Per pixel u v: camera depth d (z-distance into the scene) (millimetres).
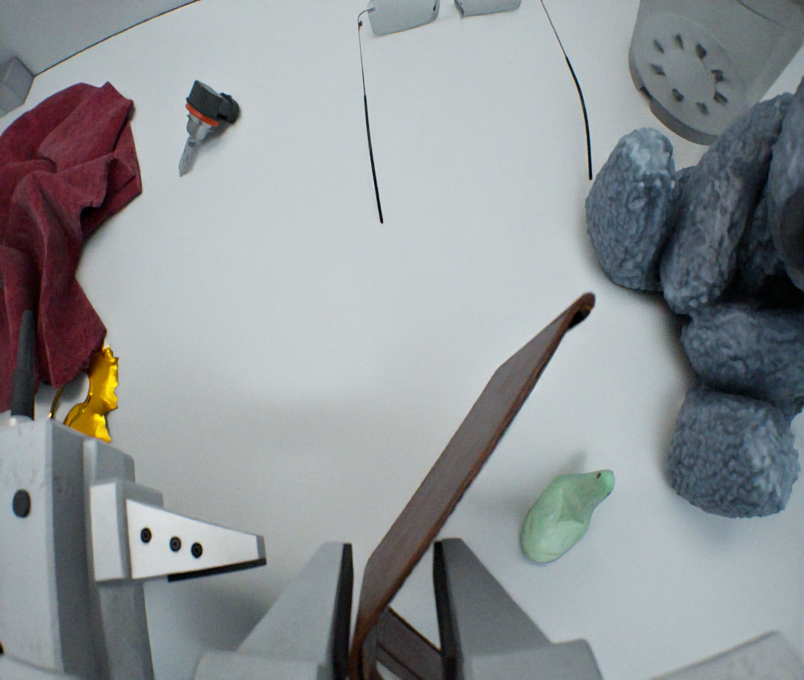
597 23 287
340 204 268
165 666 209
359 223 263
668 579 193
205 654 59
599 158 257
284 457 233
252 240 270
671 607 189
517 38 289
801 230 104
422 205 262
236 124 298
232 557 106
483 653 67
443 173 266
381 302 249
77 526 94
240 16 334
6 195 279
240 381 247
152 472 239
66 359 251
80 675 80
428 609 206
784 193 115
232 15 336
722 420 167
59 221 264
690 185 194
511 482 217
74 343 261
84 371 257
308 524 223
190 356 255
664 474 207
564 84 274
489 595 82
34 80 378
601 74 274
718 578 188
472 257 249
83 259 289
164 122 312
